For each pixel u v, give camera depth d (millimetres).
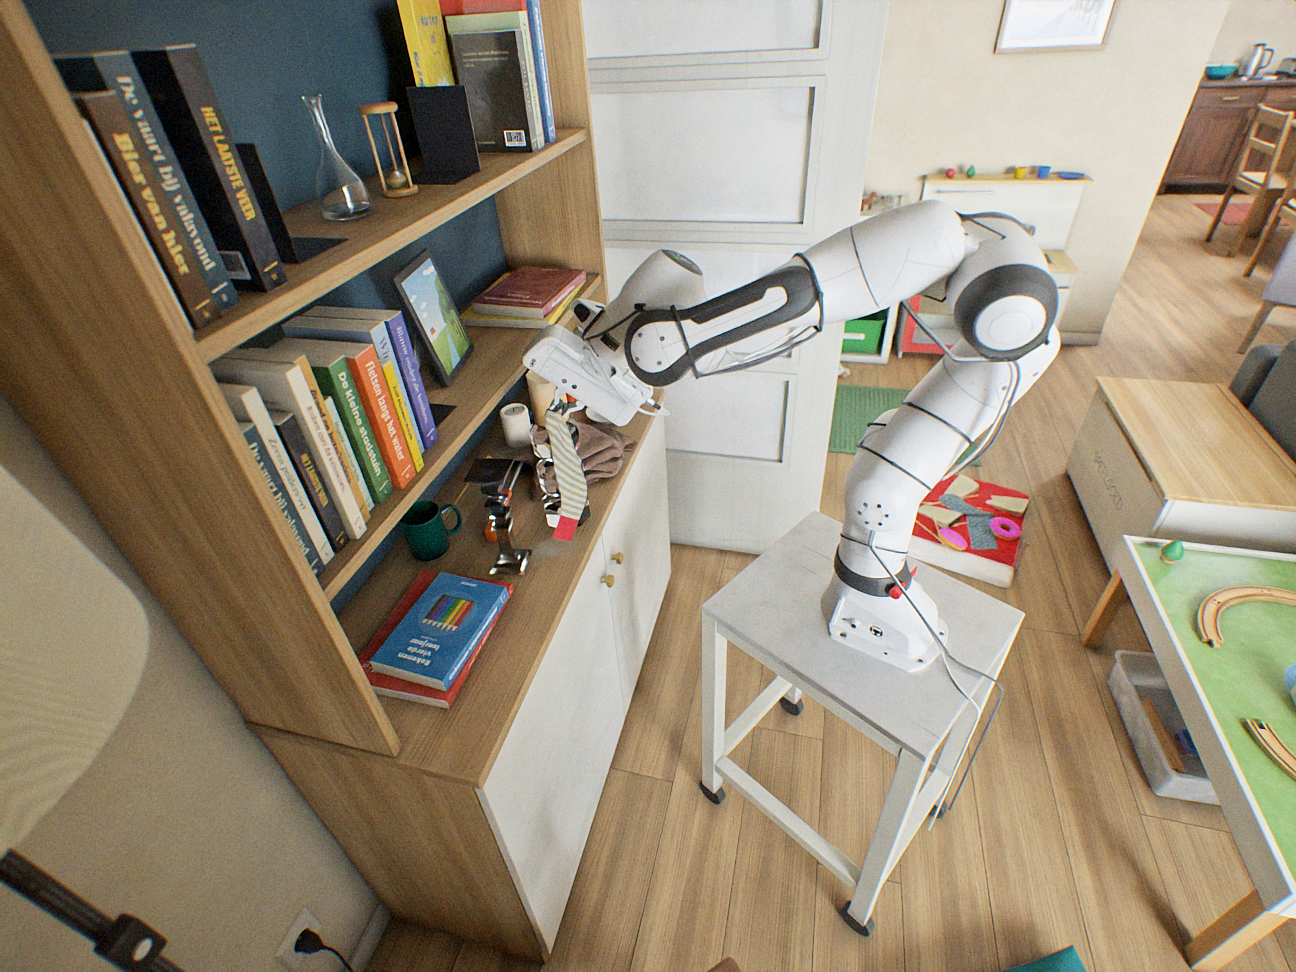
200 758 969
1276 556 1703
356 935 1402
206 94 598
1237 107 5180
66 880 801
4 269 565
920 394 905
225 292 651
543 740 1184
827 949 1411
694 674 1996
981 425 875
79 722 400
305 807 1202
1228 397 2268
